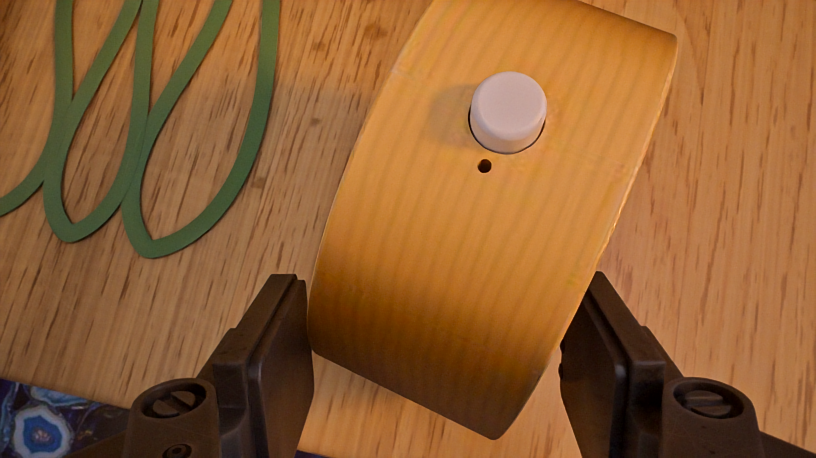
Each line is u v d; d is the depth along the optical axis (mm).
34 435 186
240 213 203
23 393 189
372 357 119
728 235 192
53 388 192
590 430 111
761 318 185
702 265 190
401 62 104
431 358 111
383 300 108
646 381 94
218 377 96
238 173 205
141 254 200
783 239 190
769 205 193
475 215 99
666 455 76
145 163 209
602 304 112
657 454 89
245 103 213
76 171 211
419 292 105
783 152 197
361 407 185
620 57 106
